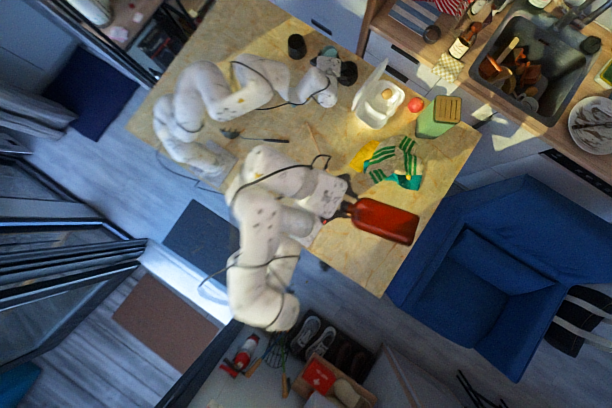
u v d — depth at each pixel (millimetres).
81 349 1877
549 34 1094
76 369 1866
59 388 1856
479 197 1238
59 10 1279
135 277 1917
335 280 1920
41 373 1863
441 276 1488
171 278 1913
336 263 1132
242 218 412
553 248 1107
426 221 1147
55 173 1974
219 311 1896
